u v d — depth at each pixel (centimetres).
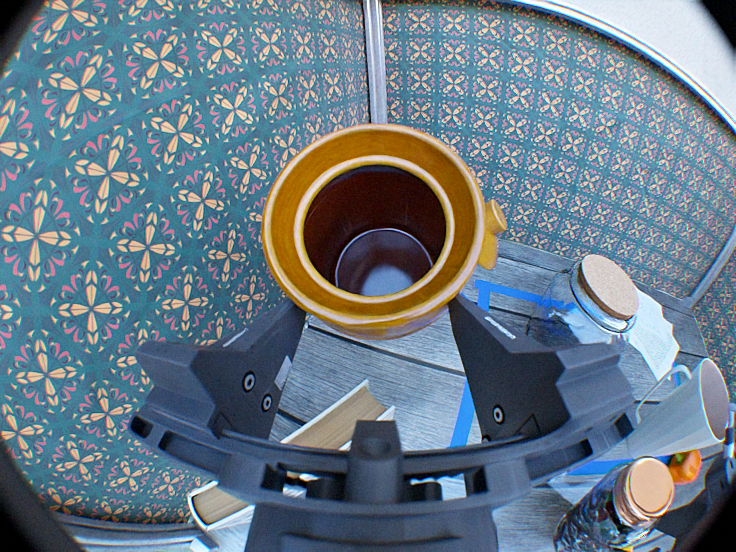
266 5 14.9
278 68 21.5
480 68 34.2
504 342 7.4
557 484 19.0
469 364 9.7
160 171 14.4
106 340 11.8
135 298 14.4
